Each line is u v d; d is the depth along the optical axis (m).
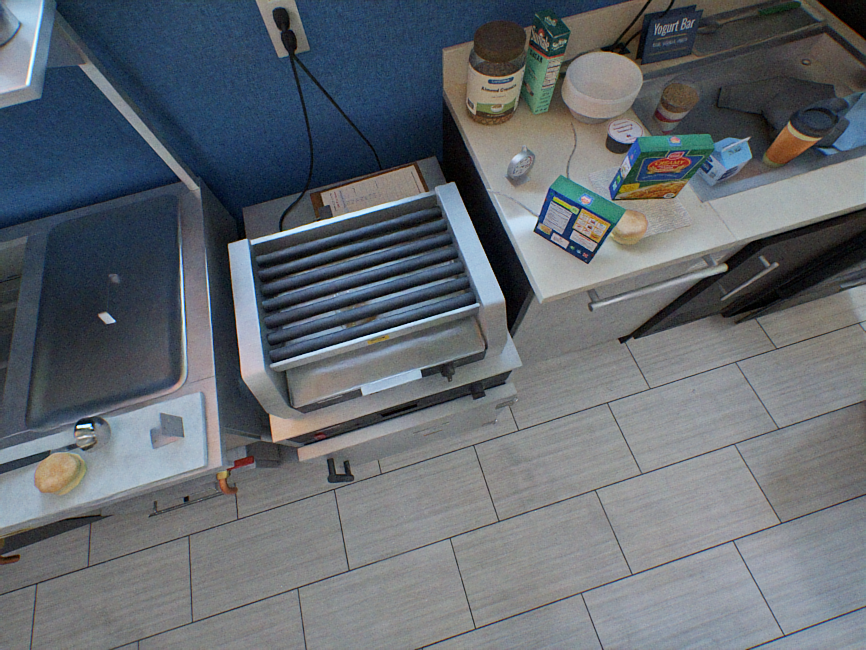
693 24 0.899
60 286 0.852
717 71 0.958
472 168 0.916
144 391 0.742
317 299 0.810
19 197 0.909
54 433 0.724
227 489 0.893
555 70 0.807
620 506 1.408
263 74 0.820
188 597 1.379
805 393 1.522
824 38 0.950
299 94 0.804
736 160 0.802
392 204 0.793
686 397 1.544
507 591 1.329
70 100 0.761
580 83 0.872
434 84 0.955
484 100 0.838
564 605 1.303
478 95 0.836
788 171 0.791
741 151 0.803
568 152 0.851
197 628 1.342
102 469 0.681
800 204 0.762
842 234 1.014
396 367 0.741
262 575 1.392
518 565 1.356
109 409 0.730
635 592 1.305
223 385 0.775
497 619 1.300
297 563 1.400
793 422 1.484
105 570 1.429
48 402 0.747
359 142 1.045
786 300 1.393
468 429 1.365
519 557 1.365
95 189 0.947
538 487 1.449
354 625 1.317
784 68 0.973
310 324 0.706
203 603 1.370
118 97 0.715
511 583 1.337
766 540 1.340
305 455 0.881
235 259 0.745
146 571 1.420
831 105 0.863
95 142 0.847
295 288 0.757
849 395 1.509
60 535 1.486
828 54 0.952
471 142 0.880
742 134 0.898
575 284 0.724
